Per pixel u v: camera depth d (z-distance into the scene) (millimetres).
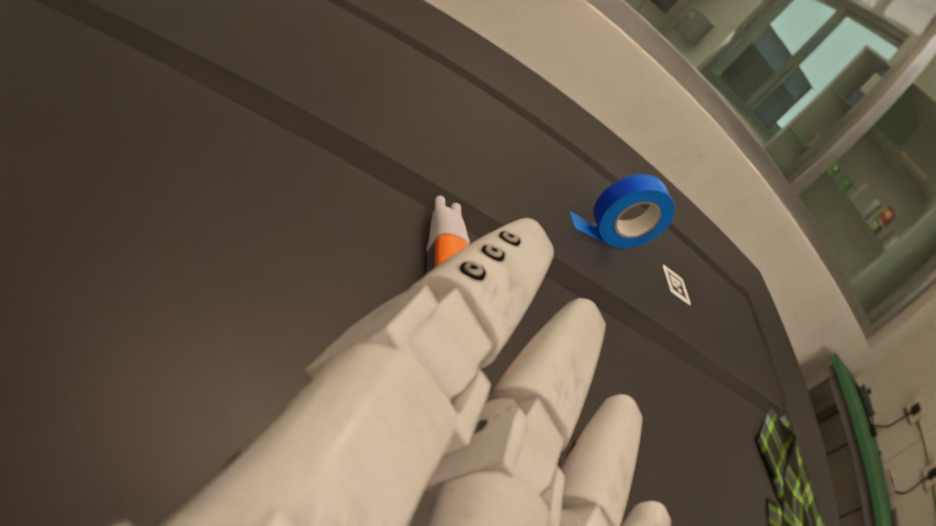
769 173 830
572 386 67
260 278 190
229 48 268
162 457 122
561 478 57
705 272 574
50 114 153
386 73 369
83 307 130
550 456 58
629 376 311
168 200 180
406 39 443
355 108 310
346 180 260
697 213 750
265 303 184
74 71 174
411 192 288
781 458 406
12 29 147
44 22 170
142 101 198
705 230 716
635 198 373
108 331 132
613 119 753
